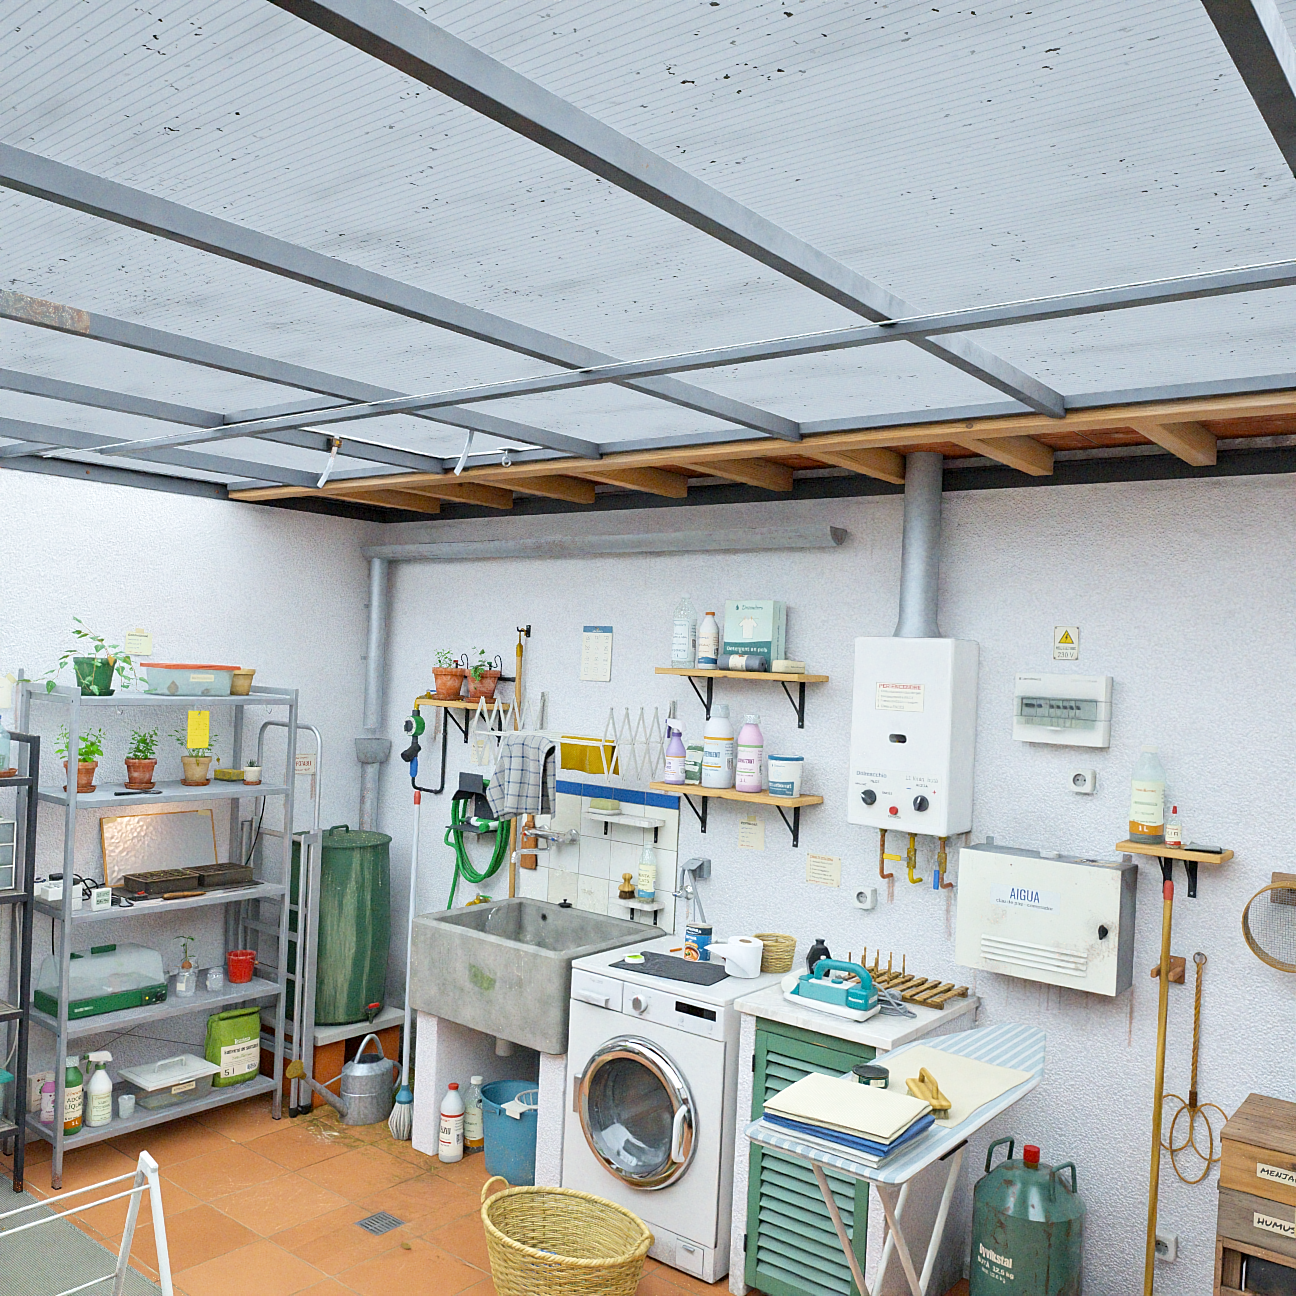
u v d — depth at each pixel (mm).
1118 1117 3262
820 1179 2451
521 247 1803
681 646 4061
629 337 2287
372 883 4763
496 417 3105
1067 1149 3347
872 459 3444
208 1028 4405
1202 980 3140
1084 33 1126
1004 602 3515
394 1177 4034
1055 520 3427
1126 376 2405
